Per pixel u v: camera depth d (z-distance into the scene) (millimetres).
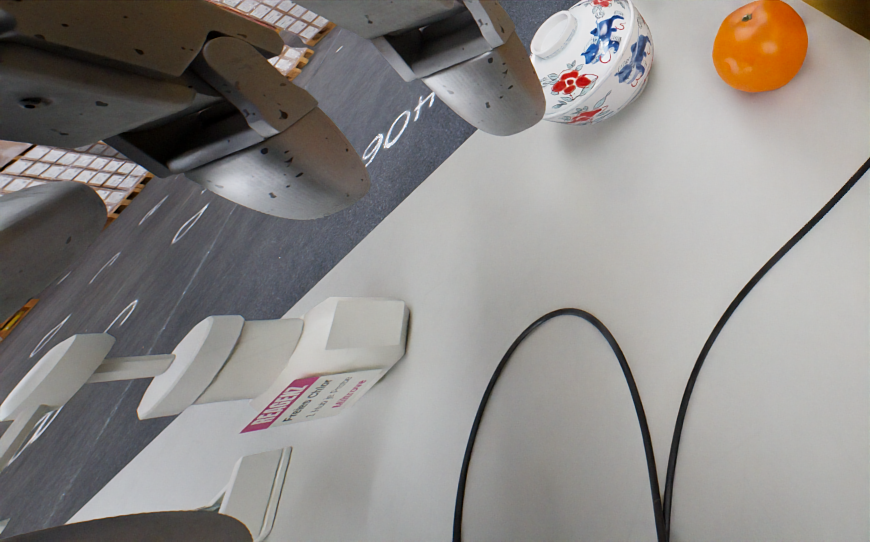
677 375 173
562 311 217
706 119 259
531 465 177
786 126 228
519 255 263
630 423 169
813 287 170
